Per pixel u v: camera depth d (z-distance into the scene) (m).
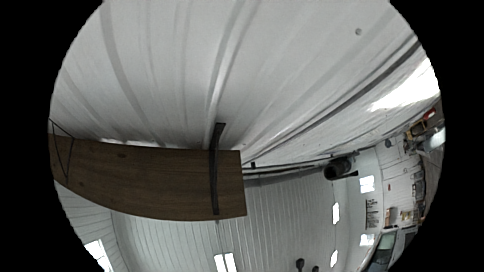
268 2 0.080
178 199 0.398
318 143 0.817
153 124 0.319
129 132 0.330
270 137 0.555
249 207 3.228
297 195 4.008
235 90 0.249
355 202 4.672
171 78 0.183
